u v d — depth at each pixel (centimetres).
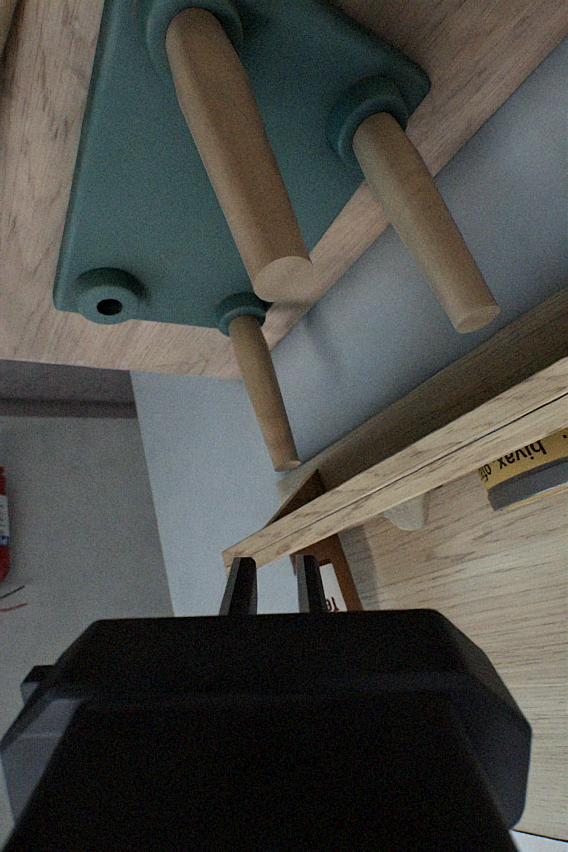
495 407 25.2
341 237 47.2
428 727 8.5
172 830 6.9
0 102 27.8
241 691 9.4
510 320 37.9
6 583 170.5
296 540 38.6
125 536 204.5
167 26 23.1
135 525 209.6
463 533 38.9
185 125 29.8
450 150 41.1
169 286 42.8
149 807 7.2
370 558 47.0
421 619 11.2
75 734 8.6
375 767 7.8
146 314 45.4
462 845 6.6
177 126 29.7
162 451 94.1
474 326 26.5
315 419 56.8
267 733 8.5
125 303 40.3
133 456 226.0
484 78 35.7
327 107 31.5
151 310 45.1
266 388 43.3
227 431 73.6
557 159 35.2
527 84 37.0
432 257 26.7
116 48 25.0
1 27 22.9
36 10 24.5
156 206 34.6
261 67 27.9
